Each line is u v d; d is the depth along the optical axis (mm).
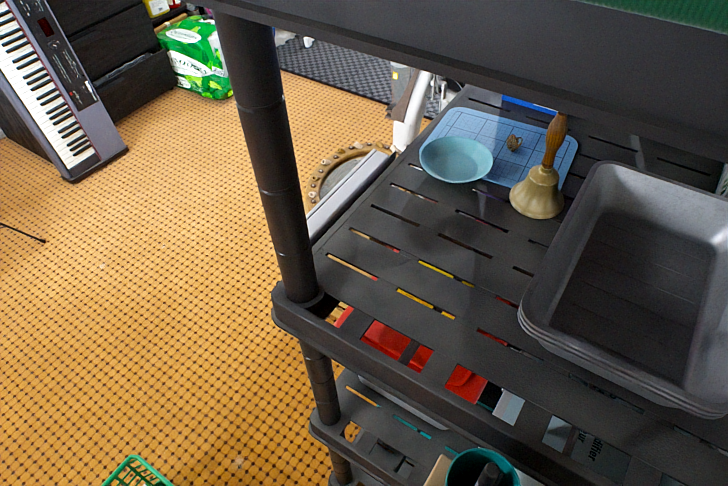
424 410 580
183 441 1464
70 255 1973
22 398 1567
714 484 475
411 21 255
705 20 174
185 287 1850
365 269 668
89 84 2144
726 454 845
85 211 2143
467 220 724
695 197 645
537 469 524
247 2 310
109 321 1757
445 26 246
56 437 1480
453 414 553
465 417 541
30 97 1989
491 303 626
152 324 1744
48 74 2006
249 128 433
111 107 2448
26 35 1894
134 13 2394
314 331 624
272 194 491
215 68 2640
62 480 1395
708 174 780
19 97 1970
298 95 2711
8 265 1947
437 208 742
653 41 199
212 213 2111
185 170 2308
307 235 562
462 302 628
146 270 1910
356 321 614
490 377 559
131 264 1932
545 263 569
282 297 641
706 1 170
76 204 2175
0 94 2138
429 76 1760
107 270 1915
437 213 735
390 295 639
